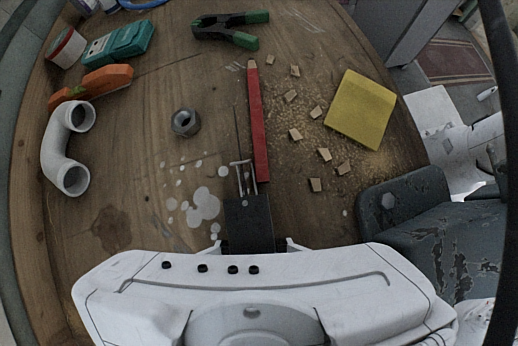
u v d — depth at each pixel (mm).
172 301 73
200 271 97
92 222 207
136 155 214
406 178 164
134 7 255
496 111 973
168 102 221
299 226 183
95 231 204
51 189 227
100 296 54
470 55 1086
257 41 207
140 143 216
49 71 254
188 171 203
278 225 185
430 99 365
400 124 187
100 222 205
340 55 209
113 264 90
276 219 186
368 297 66
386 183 167
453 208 120
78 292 53
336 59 209
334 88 202
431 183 160
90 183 216
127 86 236
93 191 214
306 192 187
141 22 230
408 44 808
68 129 221
